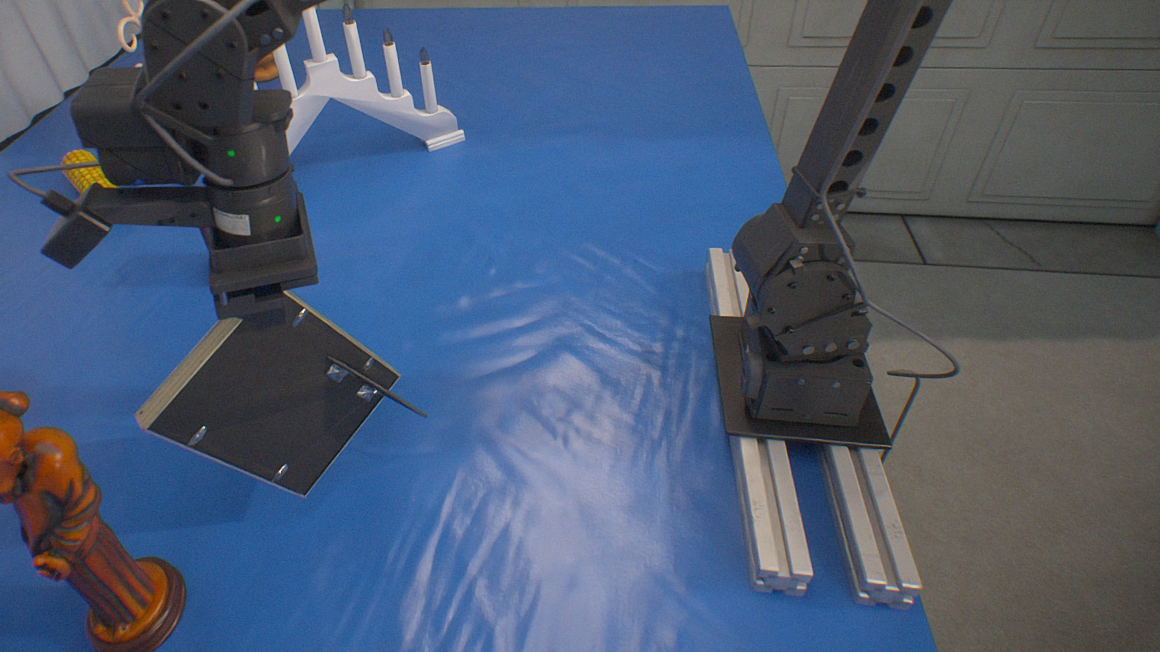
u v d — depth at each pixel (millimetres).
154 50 371
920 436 1584
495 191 1001
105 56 1464
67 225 438
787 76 1960
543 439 675
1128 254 1984
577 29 1421
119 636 533
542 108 1178
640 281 836
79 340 826
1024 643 1250
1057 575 1334
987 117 1936
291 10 394
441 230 940
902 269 2001
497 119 1161
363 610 563
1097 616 1275
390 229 950
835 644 520
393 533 612
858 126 455
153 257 939
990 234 2089
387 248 918
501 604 559
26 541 479
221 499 650
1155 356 1708
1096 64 1801
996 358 1736
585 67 1286
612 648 529
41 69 1285
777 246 534
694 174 999
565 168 1034
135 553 615
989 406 1632
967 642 1257
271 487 656
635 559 579
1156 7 1689
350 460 672
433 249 910
